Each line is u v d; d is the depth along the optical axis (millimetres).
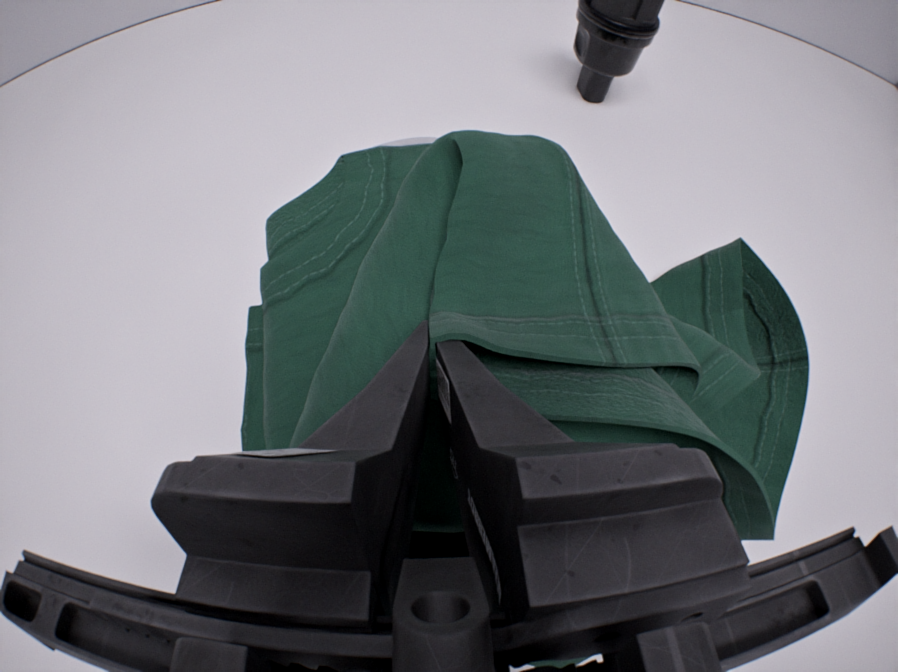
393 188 160
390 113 210
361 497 54
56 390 151
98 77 225
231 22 243
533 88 223
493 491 66
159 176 192
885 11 231
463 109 213
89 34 238
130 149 199
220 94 214
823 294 190
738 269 155
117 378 156
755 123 234
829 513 150
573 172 145
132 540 134
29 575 51
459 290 130
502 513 62
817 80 275
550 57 236
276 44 231
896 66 294
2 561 118
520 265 136
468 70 226
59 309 164
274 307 149
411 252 135
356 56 227
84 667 109
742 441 147
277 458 53
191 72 222
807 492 153
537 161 140
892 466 157
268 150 199
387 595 72
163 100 213
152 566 131
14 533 125
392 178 162
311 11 246
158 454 147
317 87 216
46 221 181
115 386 154
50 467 139
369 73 221
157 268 174
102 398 152
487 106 215
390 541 73
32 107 218
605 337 123
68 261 173
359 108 211
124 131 204
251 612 50
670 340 129
